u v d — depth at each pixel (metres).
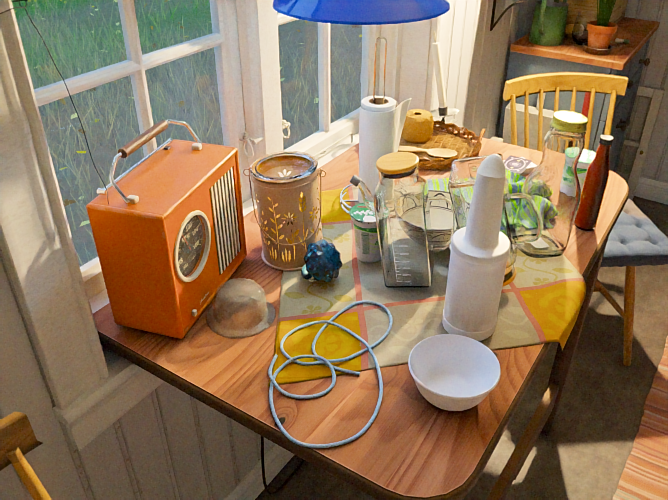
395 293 1.114
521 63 2.254
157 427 1.195
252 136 1.353
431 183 1.466
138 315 0.998
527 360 0.970
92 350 0.978
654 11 2.630
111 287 0.982
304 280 1.147
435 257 1.212
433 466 0.803
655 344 2.119
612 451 1.740
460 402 0.834
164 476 1.263
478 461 0.810
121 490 1.159
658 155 2.893
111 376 1.015
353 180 1.048
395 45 1.726
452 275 0.963
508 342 1.003
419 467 0.802
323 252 1.094
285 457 1.691
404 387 0.922
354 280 1.148
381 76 1.783
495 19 2.076
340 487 1.645
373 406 0.890
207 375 0.942
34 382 0.911
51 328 0.889
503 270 0.943
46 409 0.946
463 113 2.093
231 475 1.497
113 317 1.021
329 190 1.445
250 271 1.173
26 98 0.753
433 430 0.853
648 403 1.884
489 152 1.632
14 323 0.852
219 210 1.064
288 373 0.944
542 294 1.110
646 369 2.016
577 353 2.083
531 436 1.531
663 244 1.732
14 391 0.885
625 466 1.690
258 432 0.872
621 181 1.494
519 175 1.464
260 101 1.310
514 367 0.957
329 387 0.915
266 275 1.162
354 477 0.795
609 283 2.419
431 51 1.713
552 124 1.102
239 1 1.204
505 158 1.601
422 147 1.643
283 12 0.907
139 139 0.952
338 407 0.889
